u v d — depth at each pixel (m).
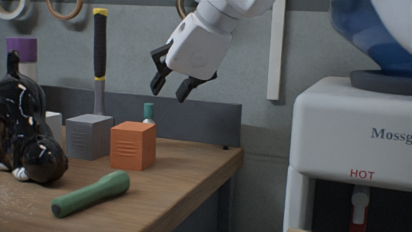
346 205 0.785
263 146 1.071
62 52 1.200
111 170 0.836
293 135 0.693
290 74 1.029
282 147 1.058
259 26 1.035
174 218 0.700
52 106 1.172
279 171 1.068
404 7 0.261
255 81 1.055
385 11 0.278
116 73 1.161
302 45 1.012
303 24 1.005
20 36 1.232
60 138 0.953
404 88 0.696
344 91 0.716
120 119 1.118
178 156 0.946
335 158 0.672
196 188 0.777
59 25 1.191
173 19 1.095
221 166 0.898
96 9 0.974
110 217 0.635
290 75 1.029
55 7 1.187
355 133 0.658
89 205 0.673
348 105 0.658
